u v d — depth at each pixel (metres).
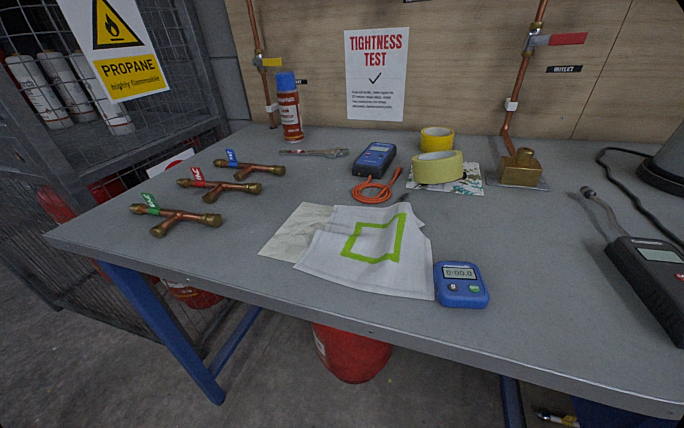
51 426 1.044
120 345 1.305
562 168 0.640
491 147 0.763
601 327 0.318
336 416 1.020
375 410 1.028
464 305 0.344
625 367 0.282
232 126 1.160
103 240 0.509
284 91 0.782
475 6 0.682
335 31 0.813
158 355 1.253
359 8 0.761
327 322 0.370
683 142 0.512
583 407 0.592
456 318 0.338
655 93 0.666
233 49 0.968
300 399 1.073
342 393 1.083
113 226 0.545
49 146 0.632
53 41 1.217
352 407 1.041
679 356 0.287
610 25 0.627
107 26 0.715
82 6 0.662
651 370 0.278
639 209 0.491
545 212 0.505
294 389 1.104
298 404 1.059
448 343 0.313
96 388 1.151
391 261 0.403
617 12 0.612
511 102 0.725
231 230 0.514
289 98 0.795
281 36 0.870
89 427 1.037
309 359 1.202
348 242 0.449
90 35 0.685
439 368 1.139
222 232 0.510
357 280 0.395
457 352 0.315
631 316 0.328
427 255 0.429
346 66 0.857
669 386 0.264
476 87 0.777
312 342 1.267
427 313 0.347
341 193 0.602
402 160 0.723
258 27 0.877
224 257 0.454
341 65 0.862
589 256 0.410
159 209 0.551
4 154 0.721
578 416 0.603
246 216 0.549
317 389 1.100
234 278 0.414
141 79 0.811
